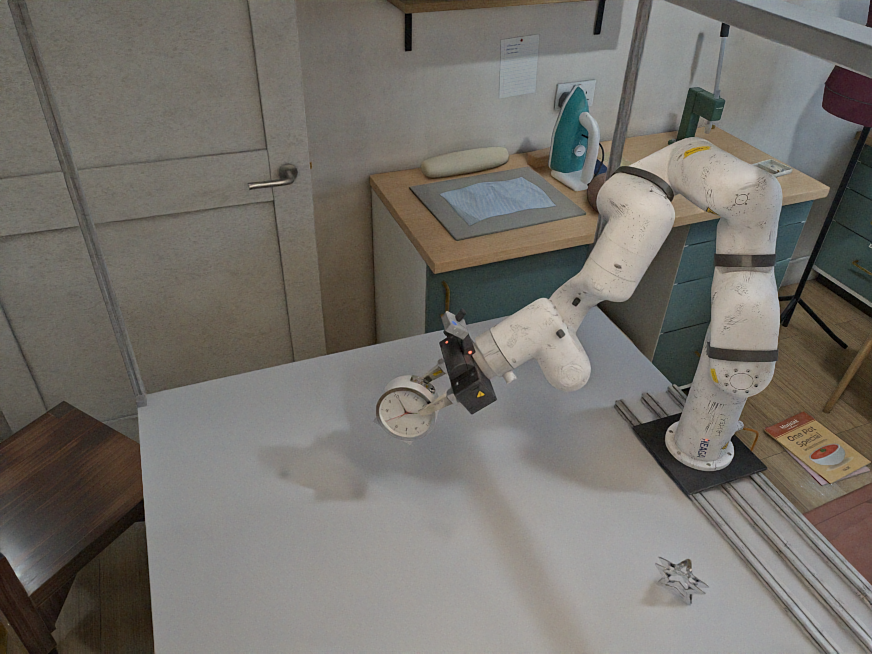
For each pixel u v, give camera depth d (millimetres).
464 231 1906
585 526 1212
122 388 2160
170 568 1126
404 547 1169
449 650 1029
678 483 1292
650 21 2260
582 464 1325
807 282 3389
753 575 1143
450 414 1424
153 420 1389
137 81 1668
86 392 2124
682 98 2490
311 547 1164
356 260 2368
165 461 1305
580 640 1047
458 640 1042
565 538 1191
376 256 2325
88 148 1719
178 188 1842
